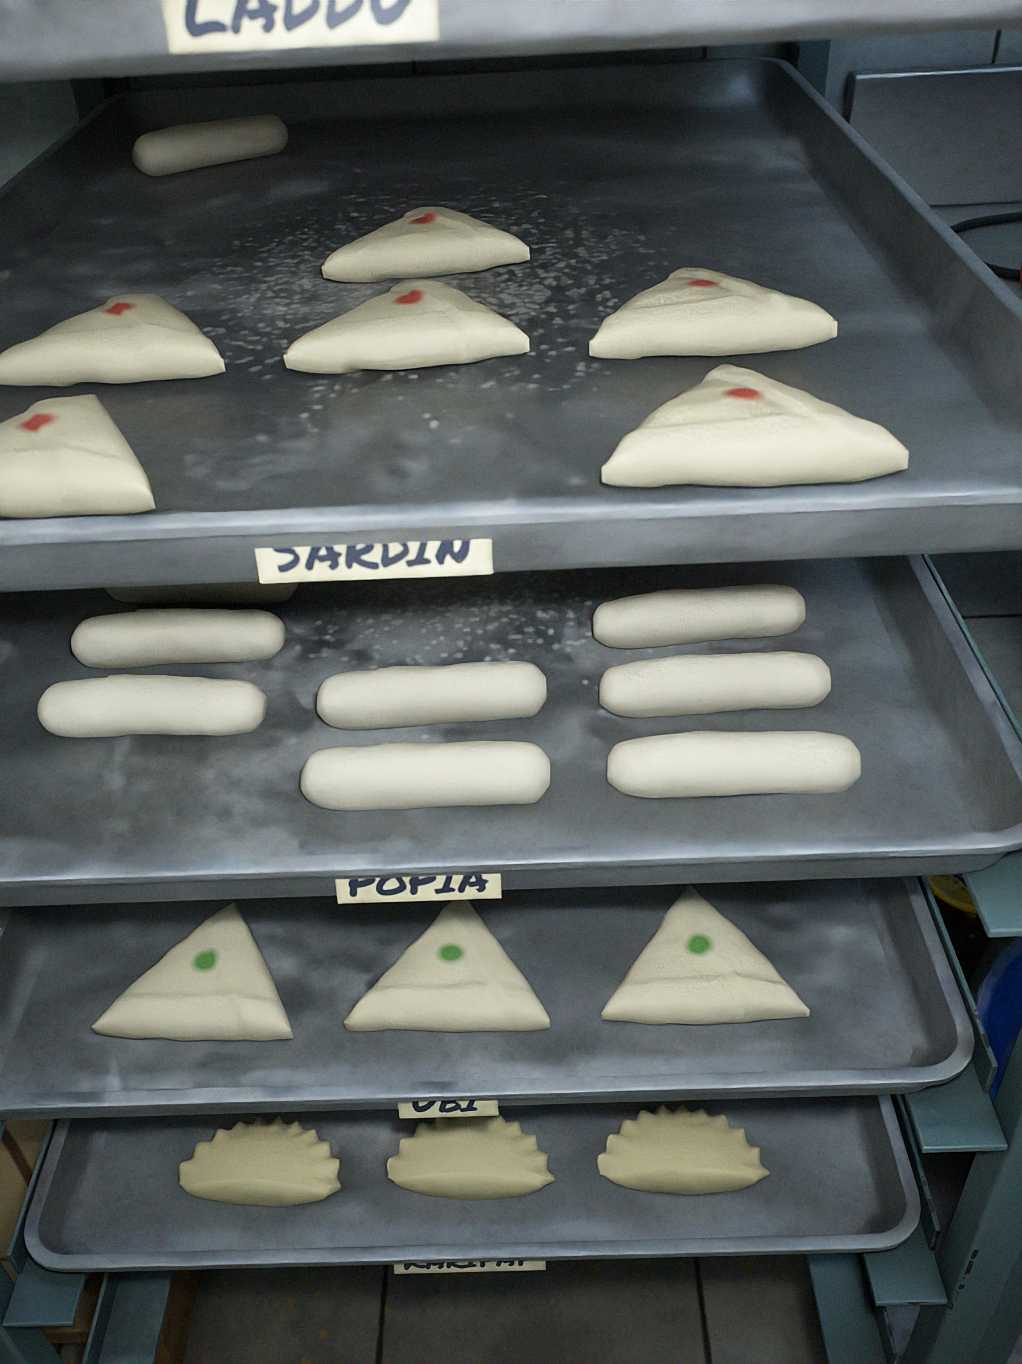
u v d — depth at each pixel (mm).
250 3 249
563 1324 1097
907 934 552
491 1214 607
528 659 532
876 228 551
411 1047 531
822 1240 564
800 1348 1071
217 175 700
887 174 551
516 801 448
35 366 445
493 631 550
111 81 805
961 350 443
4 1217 924
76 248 600
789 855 398
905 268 509
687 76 780
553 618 556
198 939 560
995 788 437
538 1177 605
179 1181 618
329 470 395
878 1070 482
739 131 725
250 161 723
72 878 404
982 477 370
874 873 415
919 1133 490
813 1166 620
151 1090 491
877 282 510
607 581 580
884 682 507
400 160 708
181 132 696
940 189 849
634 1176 603
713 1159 602
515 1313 1107
